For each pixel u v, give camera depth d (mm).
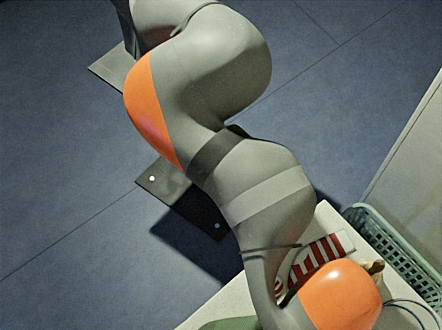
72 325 1632
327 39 2362
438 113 1170
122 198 1834
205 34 616
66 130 1883
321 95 2228
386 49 2426
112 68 1172
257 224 606
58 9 2077
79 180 1822
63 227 1745
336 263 638
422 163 1385
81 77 1982
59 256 1705
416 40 2497
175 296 1745
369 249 1057
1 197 1734
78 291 1676
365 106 2262
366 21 2466
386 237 2002
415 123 1273
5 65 1926
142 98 607
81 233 1751
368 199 1866
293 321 610
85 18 2091
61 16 2068
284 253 632
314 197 659
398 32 2489
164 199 1858
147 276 1748
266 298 607
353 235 1061
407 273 1991
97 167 1857
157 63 604
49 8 2069
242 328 925
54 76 1957
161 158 1918
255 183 604
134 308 1698
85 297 1674
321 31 2372
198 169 612
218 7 665
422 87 2387
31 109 1882
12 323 1593
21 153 1809
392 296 1029
